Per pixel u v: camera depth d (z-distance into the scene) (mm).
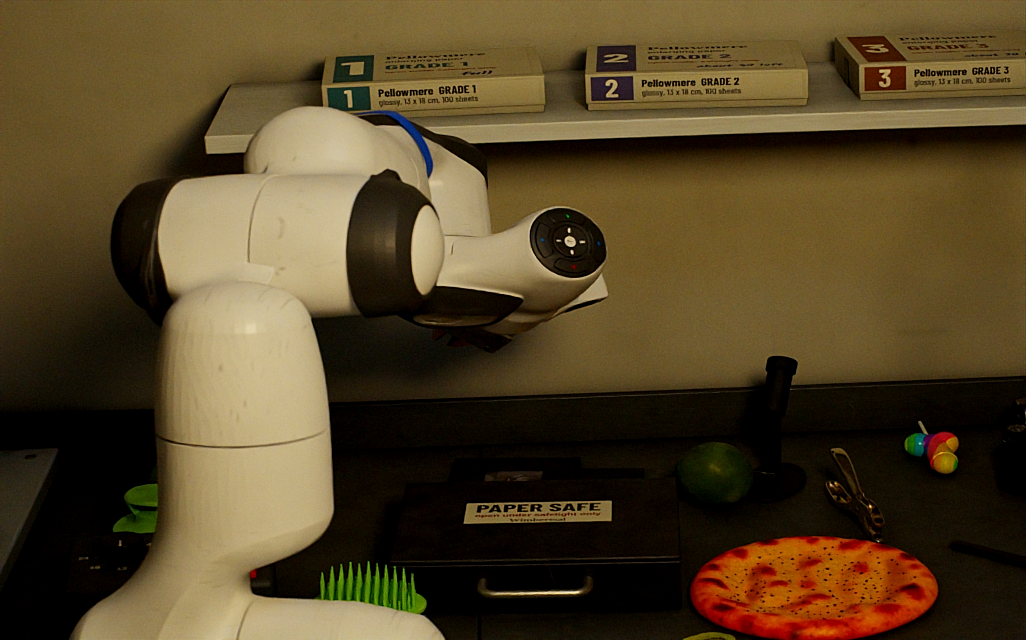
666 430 2527
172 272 1560
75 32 2365
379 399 2527
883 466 2430
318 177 1589
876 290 2485
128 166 2422
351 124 1650
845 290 2484
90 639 1572
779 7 2365
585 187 2437
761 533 2276
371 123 1805
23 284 2471
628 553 2096
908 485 2378
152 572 1552
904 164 2431
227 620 1560
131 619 1557
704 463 2306
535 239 1933
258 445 1509
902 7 2366
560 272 1935
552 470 2441
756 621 2049
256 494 1510
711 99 2193
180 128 2407
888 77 2196
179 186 1592
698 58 2240
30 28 2363
